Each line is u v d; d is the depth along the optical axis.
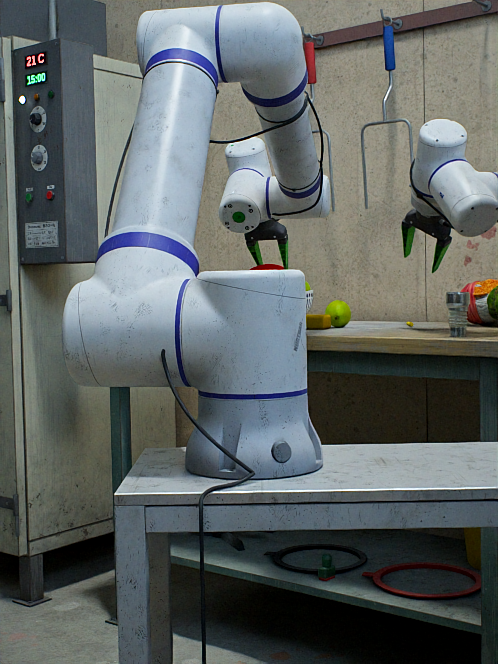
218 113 3.070
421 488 1.227
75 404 2.878
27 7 2.958
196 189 1.528
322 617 2.615
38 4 2.991
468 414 2.582
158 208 1.458
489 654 1.924
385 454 1.464
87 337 1.346
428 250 2.630
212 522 1.233
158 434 3.161
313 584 2.210
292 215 2.218
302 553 2.460
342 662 2.307
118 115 2.993
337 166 2.800
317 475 1.318
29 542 2.753
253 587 2.880
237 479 1.298
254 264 3.012
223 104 3.055
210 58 1.662
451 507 1.229
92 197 2.650
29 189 2.661
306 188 2.107
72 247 2.597
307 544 2.506
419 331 2.178
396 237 2.690
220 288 1.313
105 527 2.983
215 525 1.233
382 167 2.706
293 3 2.865
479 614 1.994
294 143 1.936
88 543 3.399
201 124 1.585
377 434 2.764
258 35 1.644
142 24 1.687
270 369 1.311
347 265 2.797
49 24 2.648
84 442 2.909
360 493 1.227
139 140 1.547
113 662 2.333
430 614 2.003
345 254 2.799
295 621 2.588
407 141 2.652
